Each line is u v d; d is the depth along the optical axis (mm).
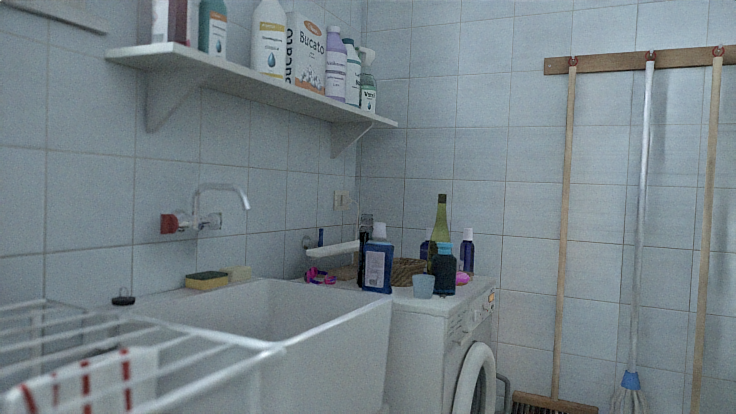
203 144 1344
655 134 1663
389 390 1376
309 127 1804
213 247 1399
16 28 914
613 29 1711
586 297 1760
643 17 1673
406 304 1352
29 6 914
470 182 1930
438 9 1974
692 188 1620
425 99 2002
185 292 1236
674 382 1650
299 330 1407
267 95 1421
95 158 1067
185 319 1183
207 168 1362
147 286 1205
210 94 1357
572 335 1781
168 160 1242
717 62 1530
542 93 1813
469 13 1922
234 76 1187
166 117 1156
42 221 974
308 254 1554
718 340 1596
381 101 2084
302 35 1480
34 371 892
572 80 1711
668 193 1649
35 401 542
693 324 1625
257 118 1540
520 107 1846
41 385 554
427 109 1999
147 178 1189
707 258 1549
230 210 1453
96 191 1073
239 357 875
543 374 1825
